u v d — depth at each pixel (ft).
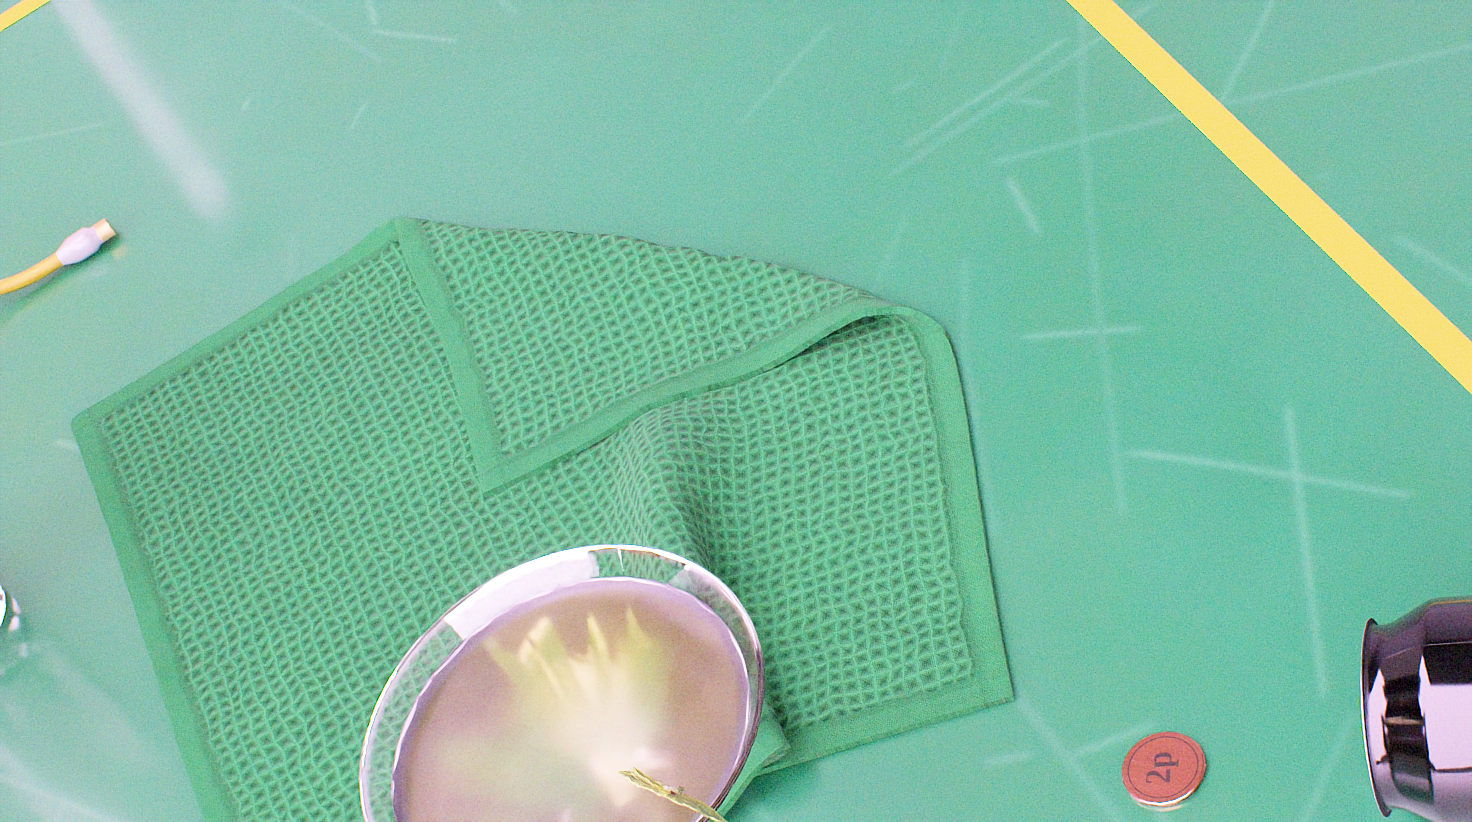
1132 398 3.062
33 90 4.209
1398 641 2.507
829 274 3.352
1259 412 2.987
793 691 2.961
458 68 3.869
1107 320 3.147
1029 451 3.067
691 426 3.214
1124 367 3.094
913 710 2.890
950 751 2.853
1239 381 3.024
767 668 2.993
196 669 3.299
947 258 3.299
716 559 3.103
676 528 3.062
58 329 3.819
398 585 3.268
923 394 3.162
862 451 3.141
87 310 3.823
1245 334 3.062
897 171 3.423
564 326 3.427
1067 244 3.243
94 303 3.827
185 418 3.592
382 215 3.725
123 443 3.605
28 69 4.250
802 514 3.114
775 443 3.196
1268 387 3.004
